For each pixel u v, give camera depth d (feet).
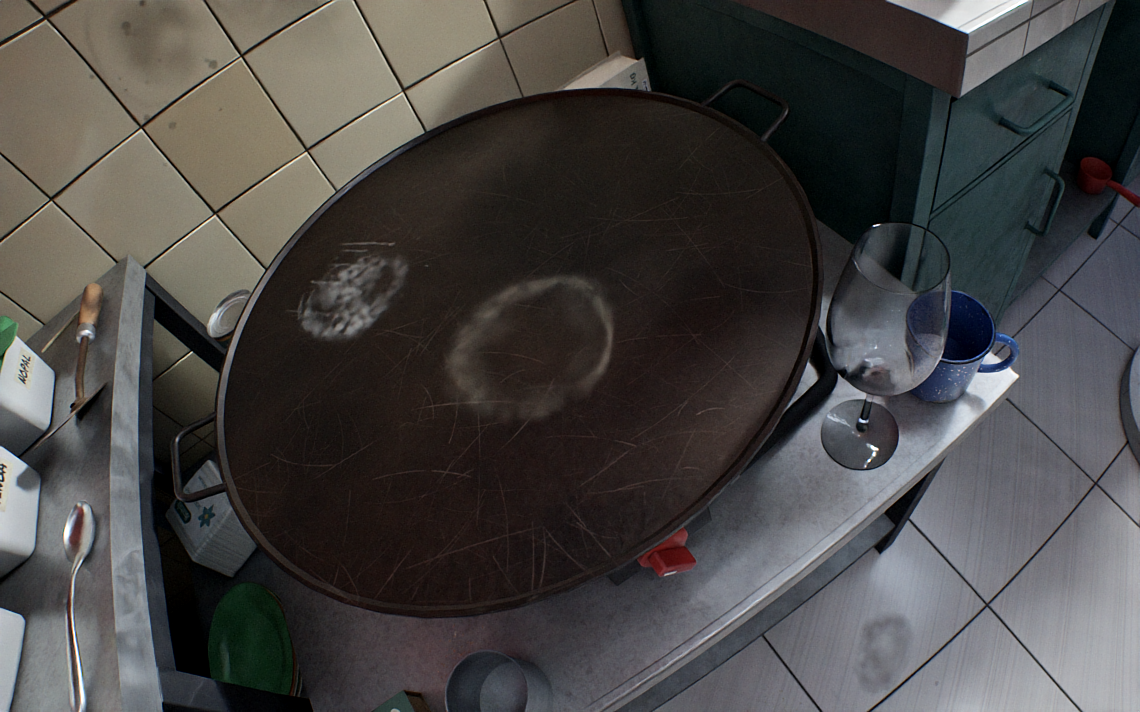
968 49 1.243
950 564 3.017
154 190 2.081
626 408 1.315
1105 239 3.867
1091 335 3.482
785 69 2.009
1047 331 3.612
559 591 1.099
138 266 2.178
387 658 1.582
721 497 1.626
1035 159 2.111
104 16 1.593
